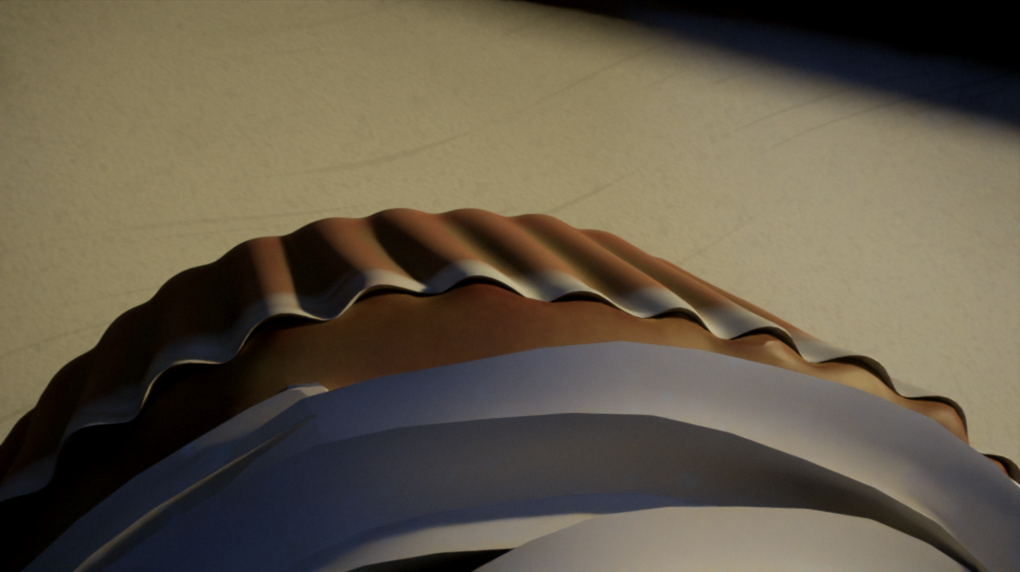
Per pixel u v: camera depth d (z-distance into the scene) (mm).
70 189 403
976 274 484
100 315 386
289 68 447
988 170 512
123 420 110
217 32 446
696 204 465
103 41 432
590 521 99
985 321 475
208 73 437
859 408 108
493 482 103
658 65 492
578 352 106
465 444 102
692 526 101
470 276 112
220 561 103
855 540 104
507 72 471
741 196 473
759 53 509
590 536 99
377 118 446
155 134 420
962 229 493
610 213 453
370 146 440
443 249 123
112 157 412
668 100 485
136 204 407
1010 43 550
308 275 125
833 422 108
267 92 439
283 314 111
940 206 496
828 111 504
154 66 432
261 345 110
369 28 464
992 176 511
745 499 105
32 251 390
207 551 103
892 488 109
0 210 394
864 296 466
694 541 101
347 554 101
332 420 107
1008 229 500
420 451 102
